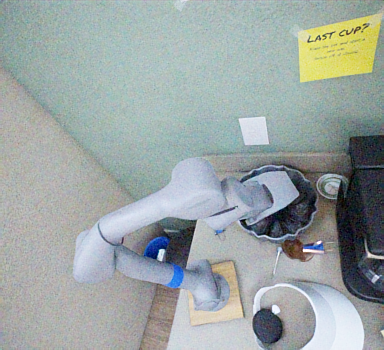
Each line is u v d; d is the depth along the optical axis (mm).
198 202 336
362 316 631
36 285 962
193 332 728
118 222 368
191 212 349
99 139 1082
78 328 1144
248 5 531
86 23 651
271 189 529
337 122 722
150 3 574
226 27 578
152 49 668
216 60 651
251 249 813
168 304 1677
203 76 700
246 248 820
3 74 854
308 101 688
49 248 1012
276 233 812
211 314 727
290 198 529
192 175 347
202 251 861
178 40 631
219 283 745
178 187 348
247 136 848
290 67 621
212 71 681
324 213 807
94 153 1189
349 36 533
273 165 860
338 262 716
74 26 666
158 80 748
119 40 669
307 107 704
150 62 703
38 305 969
